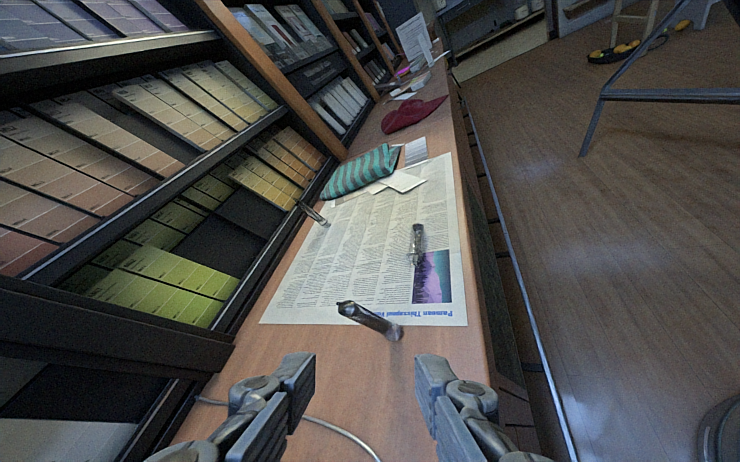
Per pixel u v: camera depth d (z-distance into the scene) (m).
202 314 0.366
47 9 0.327
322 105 0.923
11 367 0.251
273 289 0.423
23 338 0.215
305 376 0.094
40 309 0.227
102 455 0.254
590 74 1.868
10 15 0.291
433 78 1.030
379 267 0.332
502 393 0.336
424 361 0.100
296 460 0.207
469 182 0.802
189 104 0.453
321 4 0.988
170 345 0.296
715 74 1.264
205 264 0.401
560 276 0.911
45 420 0.238
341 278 0.354
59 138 0.308
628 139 1.229
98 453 0.253
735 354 0.589
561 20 2.653
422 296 0.264
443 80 0.921
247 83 0.584
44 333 0.225
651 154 1.102
